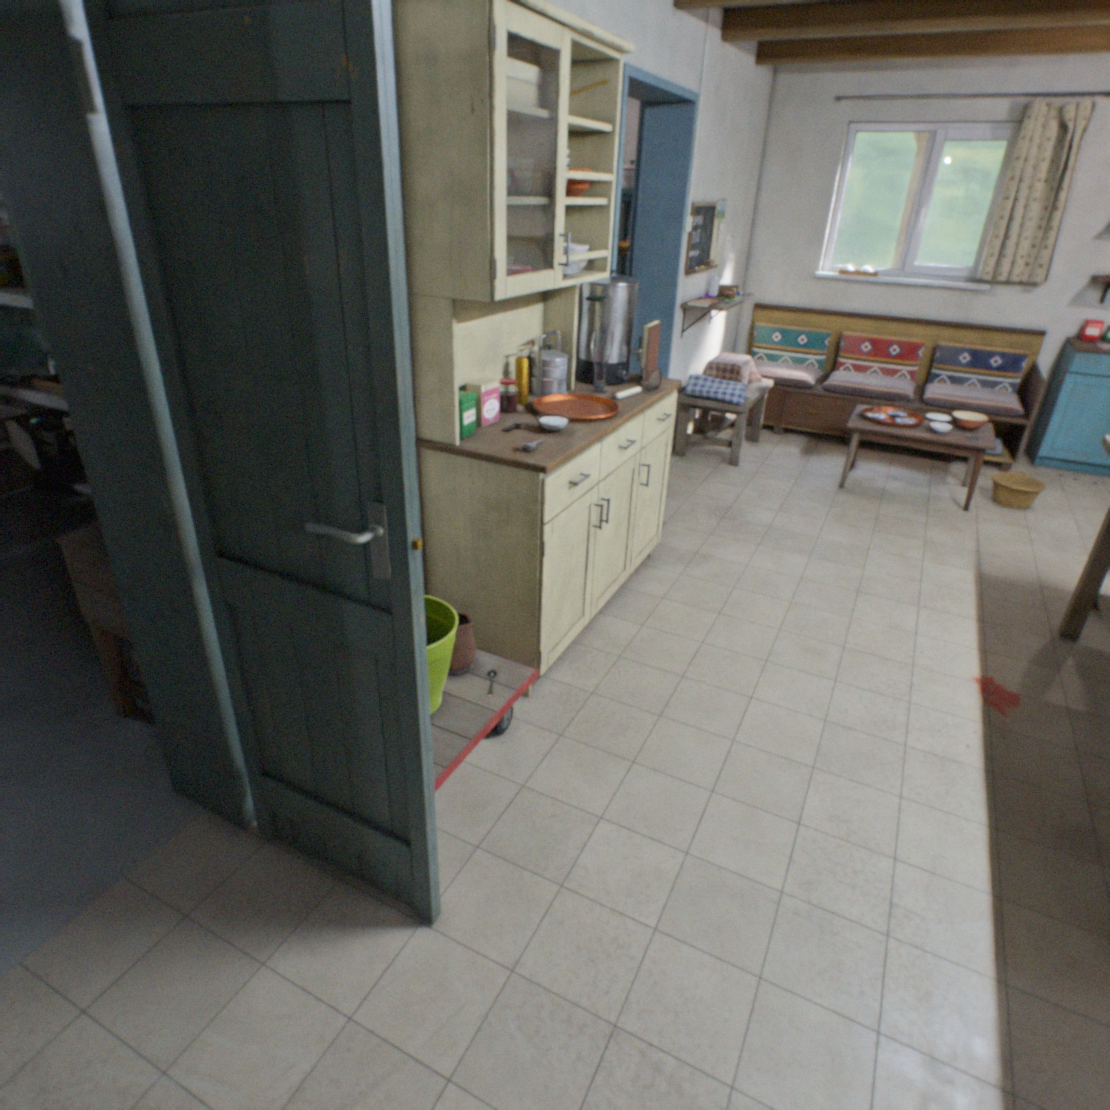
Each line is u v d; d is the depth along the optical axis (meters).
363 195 1.009
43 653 2.608
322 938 1.663
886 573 3.383
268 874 1.811
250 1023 1.490
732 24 3.817
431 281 2.002
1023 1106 1.400
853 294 5.283
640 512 3.029
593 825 1.984
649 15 3.027
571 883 1.816
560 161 2.078
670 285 4.143
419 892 1.663
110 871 1.804
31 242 1.377
